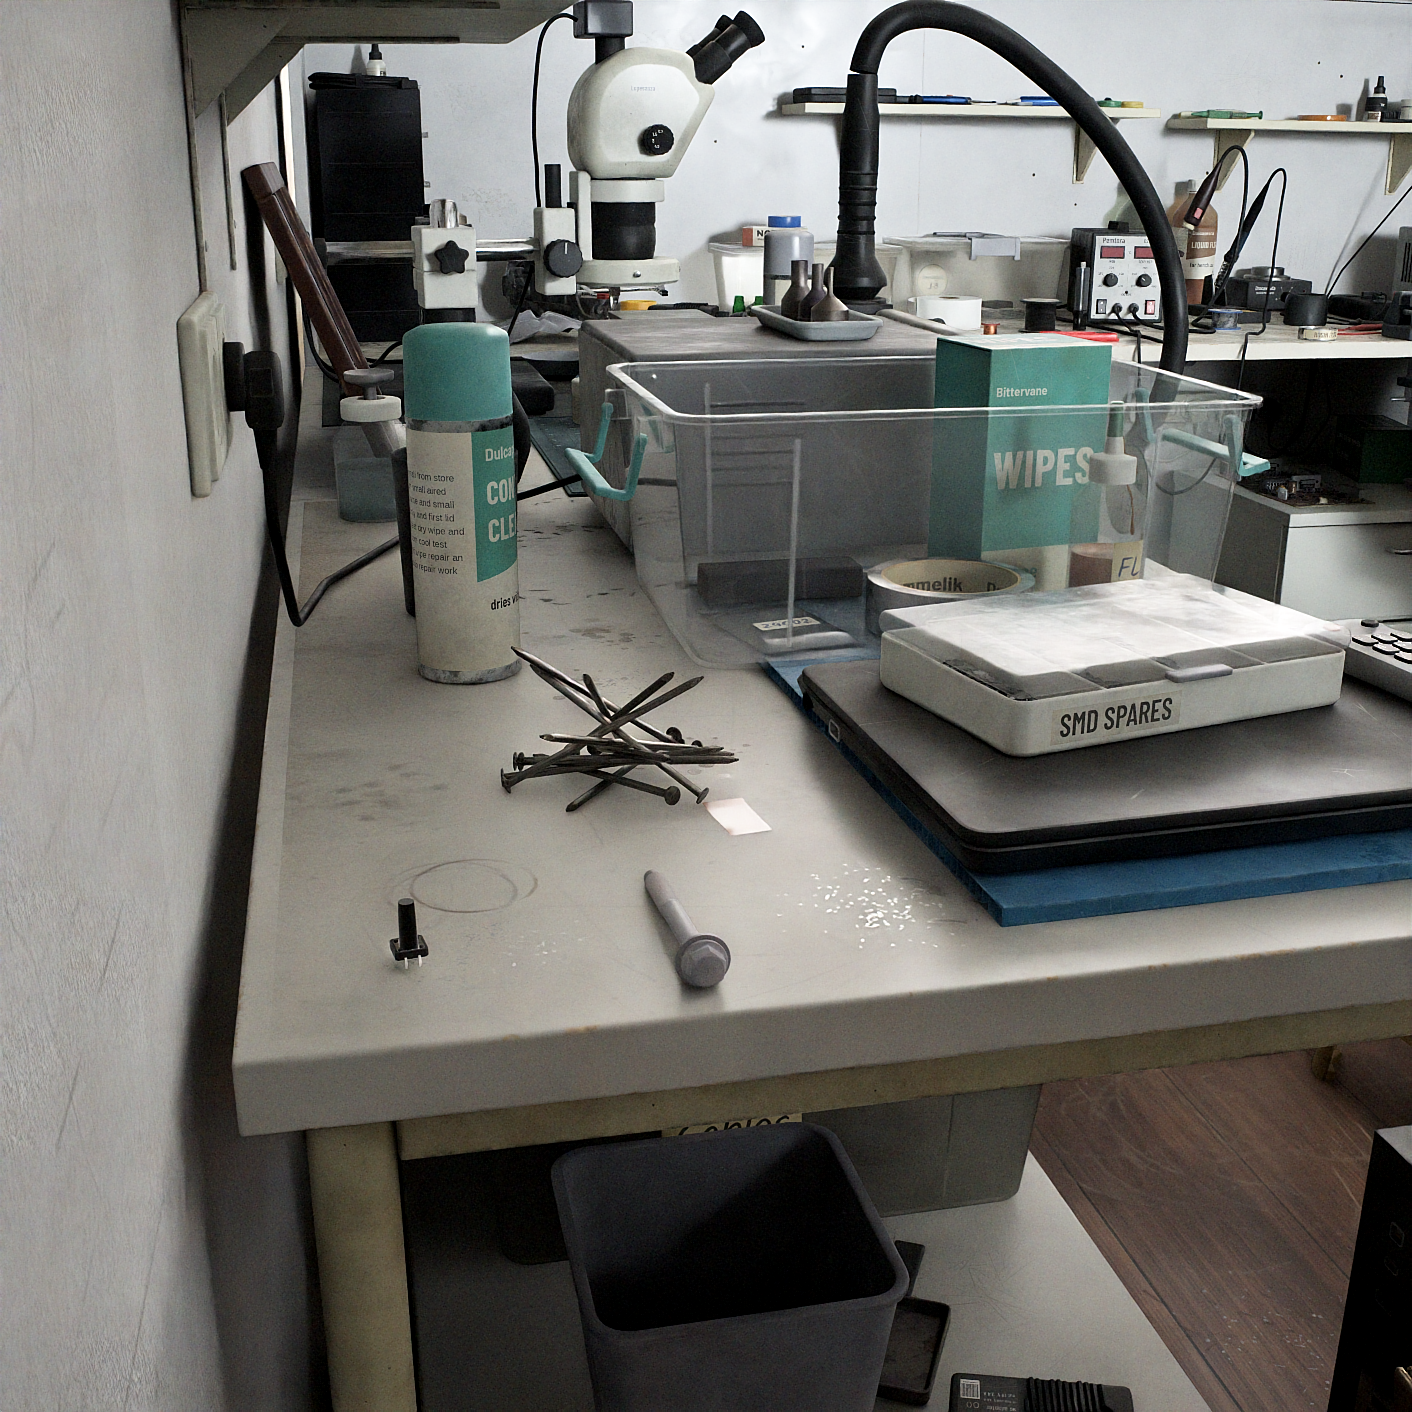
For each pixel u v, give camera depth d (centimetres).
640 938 61.3
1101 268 273.6
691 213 285.6
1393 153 309.2
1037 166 296.0
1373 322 276.7
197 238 83.6
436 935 61.5
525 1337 109.0
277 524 85.8
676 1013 56.0
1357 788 67.7
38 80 40.2
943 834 66.3
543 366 204.8
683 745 78.5
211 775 74.4
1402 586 287.0
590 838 70.2
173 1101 53.3
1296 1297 154.7
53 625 38.1
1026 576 96.3
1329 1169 174.4
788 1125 97.6
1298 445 324.8
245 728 97.5
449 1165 127.7
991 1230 120.0
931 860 68.1
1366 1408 111.7
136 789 50.1
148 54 66.0
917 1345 107.7
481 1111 57.9
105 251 50.5
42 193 40.0
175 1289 50.3
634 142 182.7
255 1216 80.3
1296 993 61.1
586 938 61.3
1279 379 319.4
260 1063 52.9
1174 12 292.5
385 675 91.8
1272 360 317.8
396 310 249.6
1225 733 74.1
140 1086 46.5
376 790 75.4
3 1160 29.4
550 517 131.0
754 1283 99.2
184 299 75.8
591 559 117.7
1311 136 305.3
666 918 61.4
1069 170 297.5
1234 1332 150.1
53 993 35.2
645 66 180.5
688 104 183.2
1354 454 304.6
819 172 288.1
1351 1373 113.3
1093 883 64.1
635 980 58.2
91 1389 35.8
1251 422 321.0
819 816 72.6
